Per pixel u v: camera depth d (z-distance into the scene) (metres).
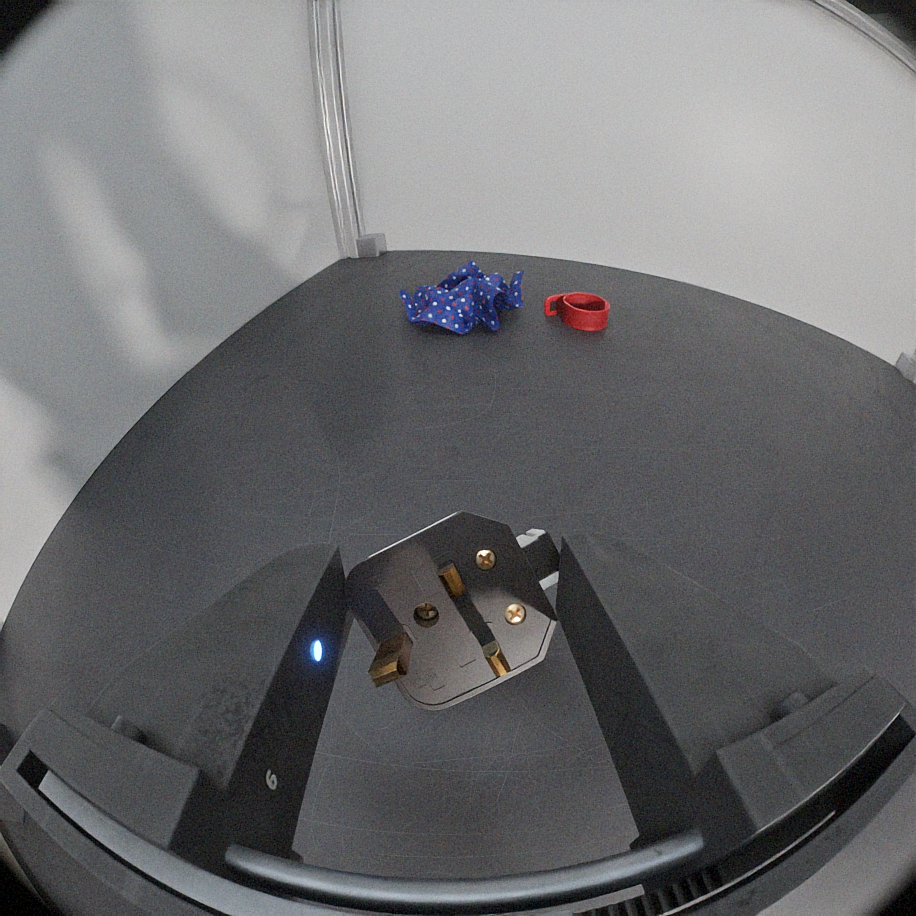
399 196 0.524
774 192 0.318
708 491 0.219
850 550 0.168
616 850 0.088
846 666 0.117
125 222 0.217
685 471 0.232
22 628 0.130
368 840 0.098
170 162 0.231
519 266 0.507
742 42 0.162
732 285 0.453
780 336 0.381
